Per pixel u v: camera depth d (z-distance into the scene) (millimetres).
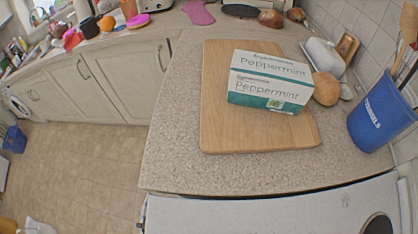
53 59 512
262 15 499
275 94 243
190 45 427
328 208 197
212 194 222
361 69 367
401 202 160
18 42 687
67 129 1273
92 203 918
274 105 266
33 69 522
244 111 281
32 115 1123
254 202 213
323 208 198
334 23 460
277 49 398
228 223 196
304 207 203
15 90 678
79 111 1015
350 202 196
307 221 190
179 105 308
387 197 183
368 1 245
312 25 590
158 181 229
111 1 750
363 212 180
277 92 239
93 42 496
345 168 235
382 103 178
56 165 1039
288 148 249
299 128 263
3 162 721
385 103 171
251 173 239
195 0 700
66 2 746
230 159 252
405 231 109
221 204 212
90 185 997
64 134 1237
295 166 244
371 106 207
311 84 216
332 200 204
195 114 297
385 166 226
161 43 586
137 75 736
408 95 160
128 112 1028
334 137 272
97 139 1233
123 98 892
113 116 1081
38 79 648
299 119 273
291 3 609
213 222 197
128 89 823
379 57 277
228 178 235
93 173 1057
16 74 497
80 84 756
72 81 725
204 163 248
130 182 1053
